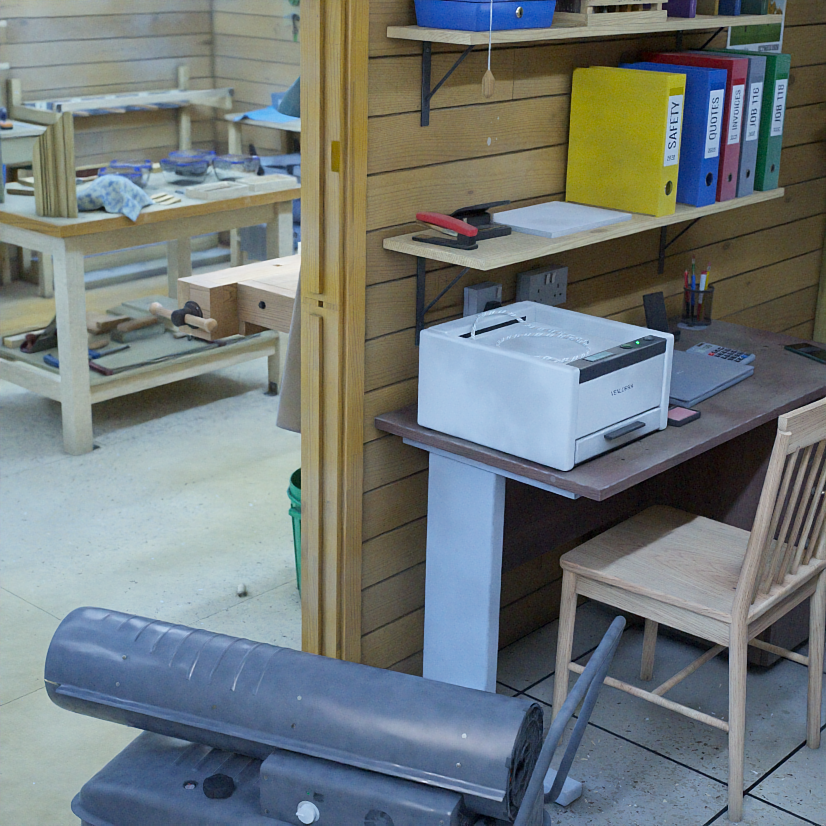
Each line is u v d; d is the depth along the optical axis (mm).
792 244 4314
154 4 7346
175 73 7549
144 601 3822
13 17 6761
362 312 2910
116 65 7259
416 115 2918
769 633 3471
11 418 5174
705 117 3268
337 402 2935
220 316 3532
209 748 2679
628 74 3172
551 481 2748
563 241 2943
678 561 3059
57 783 3015
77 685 2634
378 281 2948
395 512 3169
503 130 3142
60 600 3816
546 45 3191
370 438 3046
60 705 2691
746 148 3440
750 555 2764
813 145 4266
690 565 3041
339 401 2938
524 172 3234
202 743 2596
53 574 3965
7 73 6806
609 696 3409
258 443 4989
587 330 3040
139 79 7385
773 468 2690
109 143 7338
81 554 4093
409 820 2362
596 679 2555
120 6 7195
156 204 4883
